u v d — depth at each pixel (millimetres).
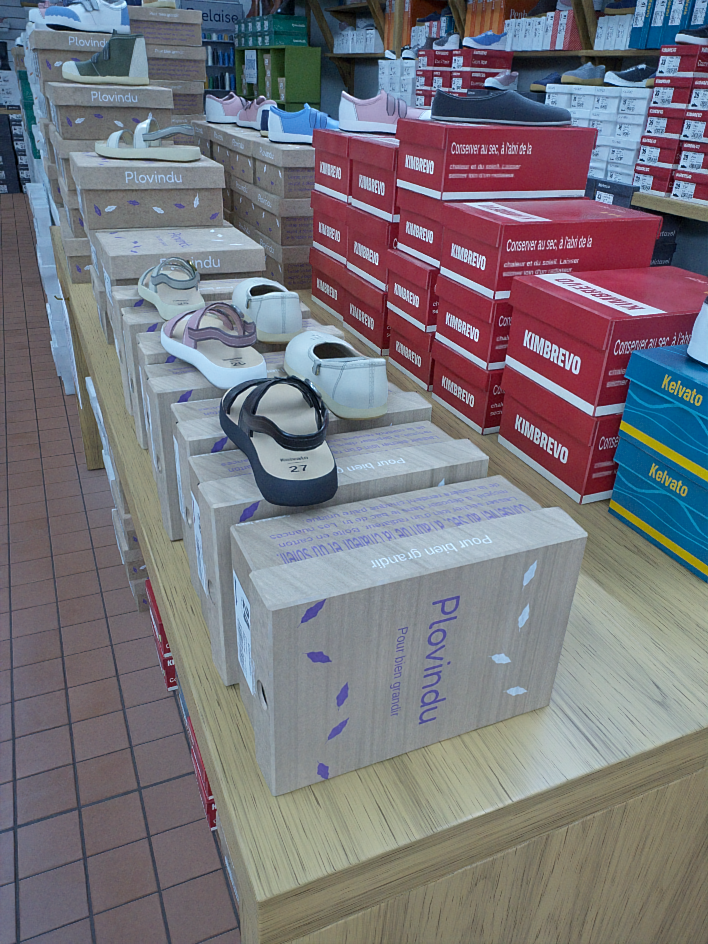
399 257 1123
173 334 776
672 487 735
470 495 545
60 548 2084
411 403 675
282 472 512
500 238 876
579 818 544
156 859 1280
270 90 7237
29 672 1658
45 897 1214
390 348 1228
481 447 972
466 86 4576
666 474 740
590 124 3653
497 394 980
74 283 1599
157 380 699
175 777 1432
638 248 965
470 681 519
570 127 1041
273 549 472
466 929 553
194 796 1394
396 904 495
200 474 555
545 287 841
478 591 478
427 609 466
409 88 5220
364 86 7463
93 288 1309
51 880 1240
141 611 1854
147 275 933
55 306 2854
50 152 1869
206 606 616
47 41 1550
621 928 680
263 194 1614
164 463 708
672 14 3562
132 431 970
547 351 848
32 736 1502
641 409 752
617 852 600
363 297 1284
